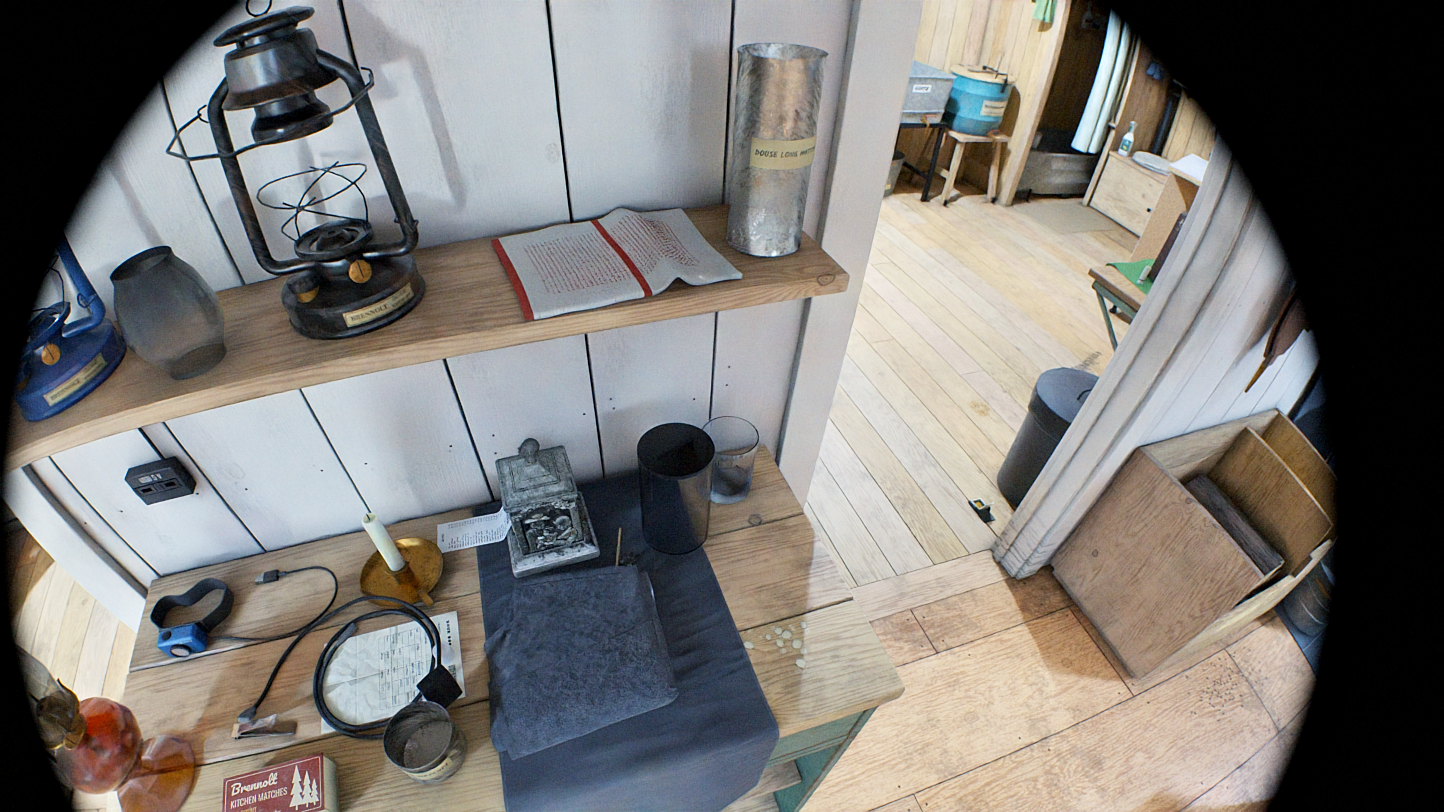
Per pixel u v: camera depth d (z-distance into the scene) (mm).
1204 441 1476
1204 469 1627
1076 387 1749
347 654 722
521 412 792
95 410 429
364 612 763
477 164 549
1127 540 1495
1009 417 2310
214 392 442
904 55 559
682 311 522
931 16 3322
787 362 864
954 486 2061
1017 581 1794
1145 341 1192
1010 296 2957
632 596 740
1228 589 1221
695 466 709
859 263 748
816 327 809
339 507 820
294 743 647
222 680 694
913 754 1454
